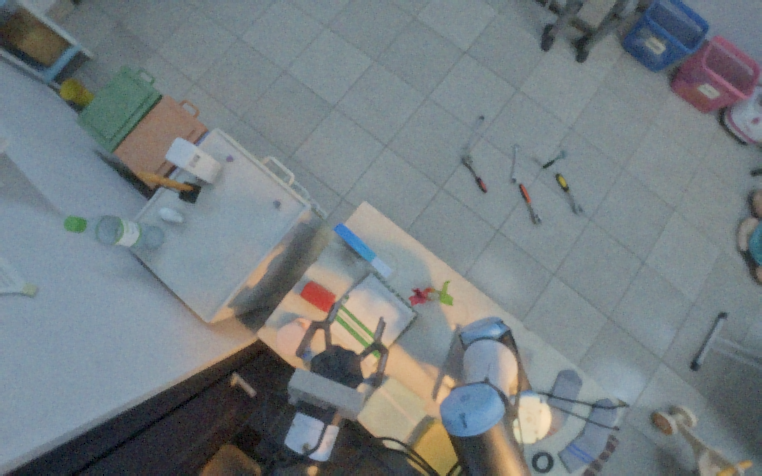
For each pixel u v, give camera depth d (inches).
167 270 27.53
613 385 56.39
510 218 60.35
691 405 55.87
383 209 60.38
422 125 62.65
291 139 62.08
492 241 59.74
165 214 27.35
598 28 57.64
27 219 21.60
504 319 27.83
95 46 64.87
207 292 27.32
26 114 38.68
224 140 29.15
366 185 60.97
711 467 46.26
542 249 59.62
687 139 62.93
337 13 65.93
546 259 59.38
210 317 27.03
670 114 63.63
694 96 62.34
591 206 60.79
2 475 9.58
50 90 59.04
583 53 62.93
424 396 26.93
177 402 19.20
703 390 56.24
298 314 27.76
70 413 12.75
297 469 12.48
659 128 63.16
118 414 15.45
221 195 28.46
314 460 12.88
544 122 62.99
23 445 10.28
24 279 16.92
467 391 13.12
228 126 62.38
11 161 26.31
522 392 19.16
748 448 54.71
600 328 57.74
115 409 14.81
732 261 59.58
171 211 27.61
